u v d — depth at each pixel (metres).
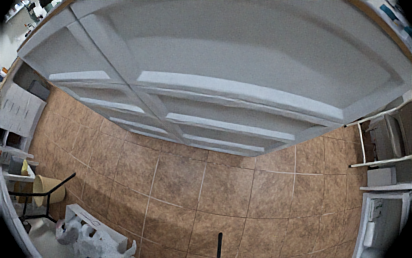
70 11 0.072
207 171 0.779
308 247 0.492
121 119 0.630
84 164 0.784
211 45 0.134
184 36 0.128
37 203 0.385
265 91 0.182
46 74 0.237
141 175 0.769
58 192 0.581
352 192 0.600
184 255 0.551
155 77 0.201
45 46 0.129
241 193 0.715
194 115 0.352
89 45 0.129
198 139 0.592
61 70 0.222
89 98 0.407
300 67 0.126
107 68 0.182
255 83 0.179
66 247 0.371
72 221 0.505
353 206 0.545
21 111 0.668
